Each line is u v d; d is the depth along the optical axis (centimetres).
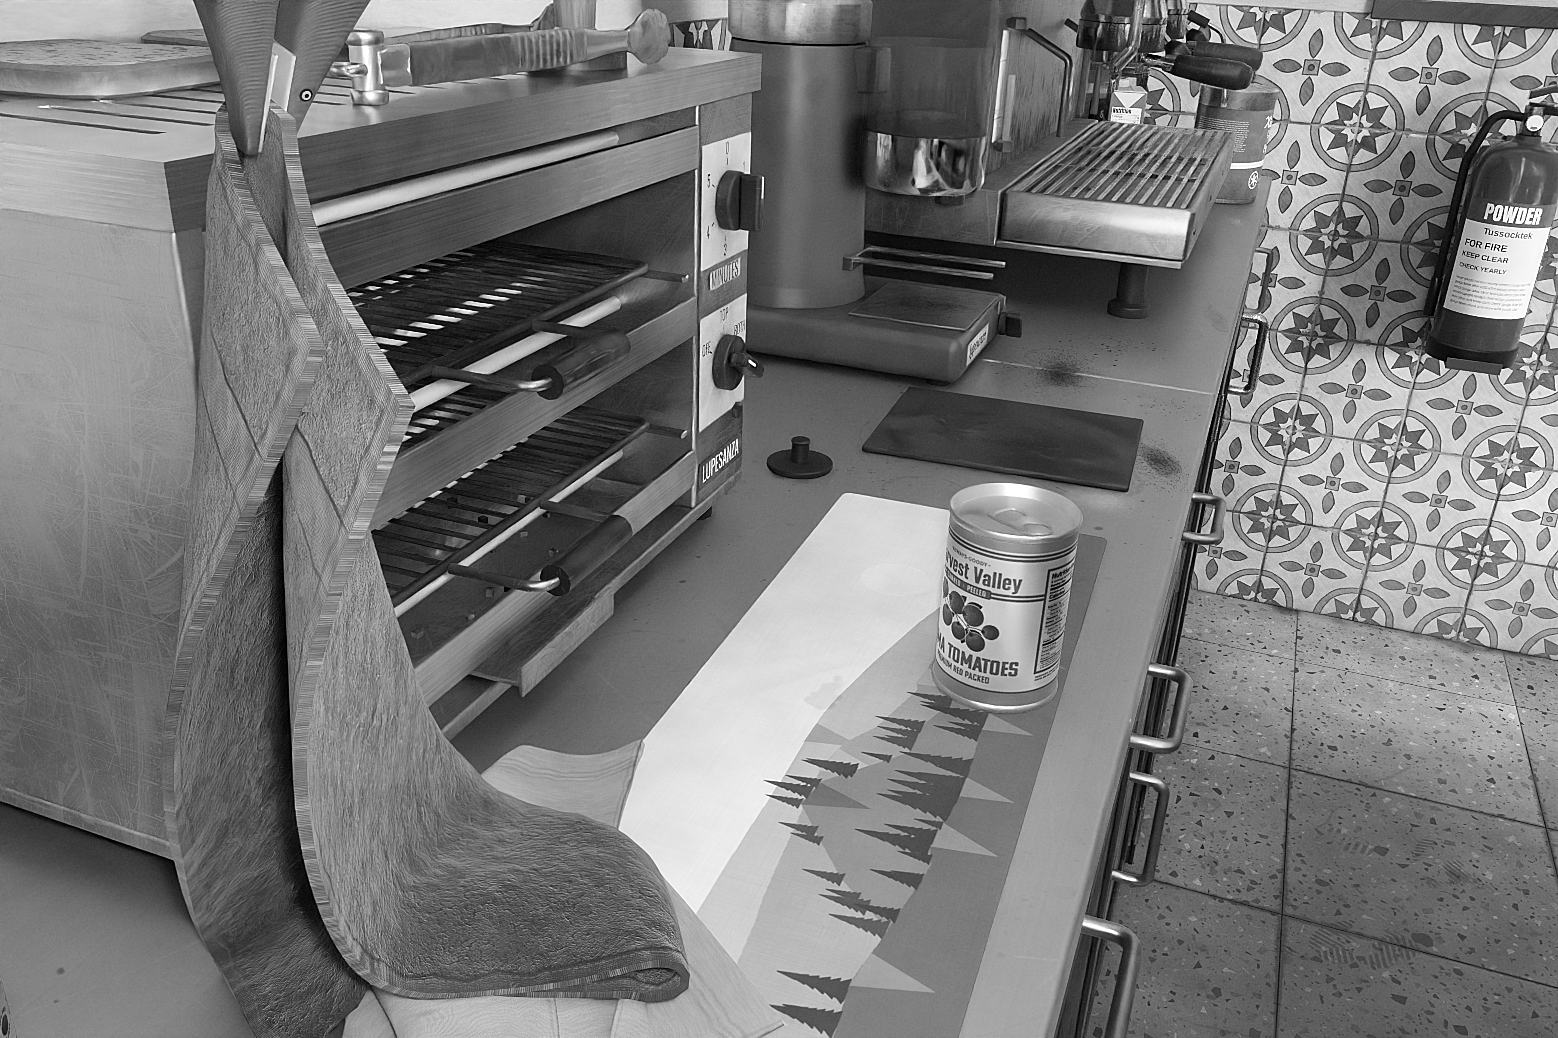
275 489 46.4
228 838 49.9
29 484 49.9
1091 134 192.6
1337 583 273.4
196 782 46.5
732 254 86.8
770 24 120.0
